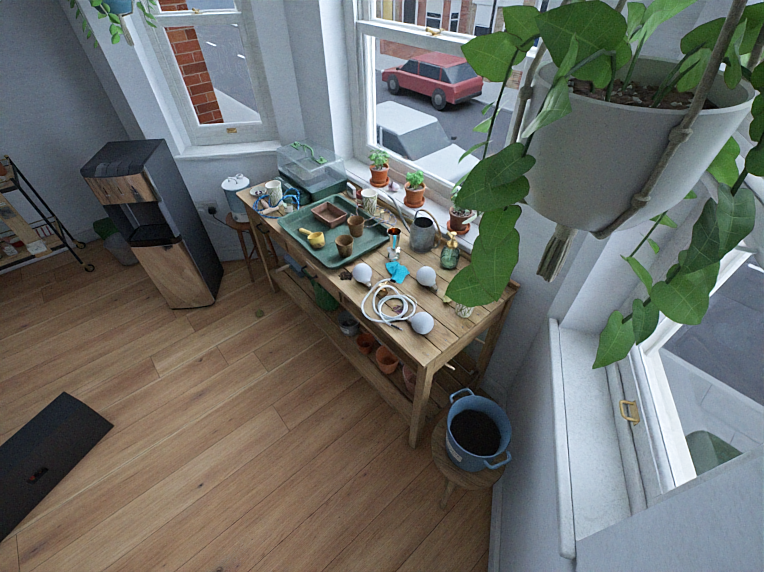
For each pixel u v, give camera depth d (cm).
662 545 52.4
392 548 149.4
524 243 132.2
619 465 89.7
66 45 234.8
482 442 127.3
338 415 191.0
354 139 205.8
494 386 189.3
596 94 34.5
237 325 236.2
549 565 90.3
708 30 29.8
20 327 238.5
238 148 226.7
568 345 115.6
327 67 174.2
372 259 156.8
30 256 245.9
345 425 187.0
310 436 183.3
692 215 82.2
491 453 127.7
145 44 189.3
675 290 31.9
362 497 163.1
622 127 27.2
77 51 239.6
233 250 276.8
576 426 96.8
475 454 124.1
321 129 204.3
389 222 176.4
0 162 230.1
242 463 174.6
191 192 240.2
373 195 178.3
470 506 159.8
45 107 244.1
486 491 163.9
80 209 288.8
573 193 32.3
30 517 159.9
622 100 33.6
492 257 35.5
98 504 163.1
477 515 157.3
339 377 207.3
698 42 30.4
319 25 162.9
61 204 278.9
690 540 47.5
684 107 32.0
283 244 180.5
